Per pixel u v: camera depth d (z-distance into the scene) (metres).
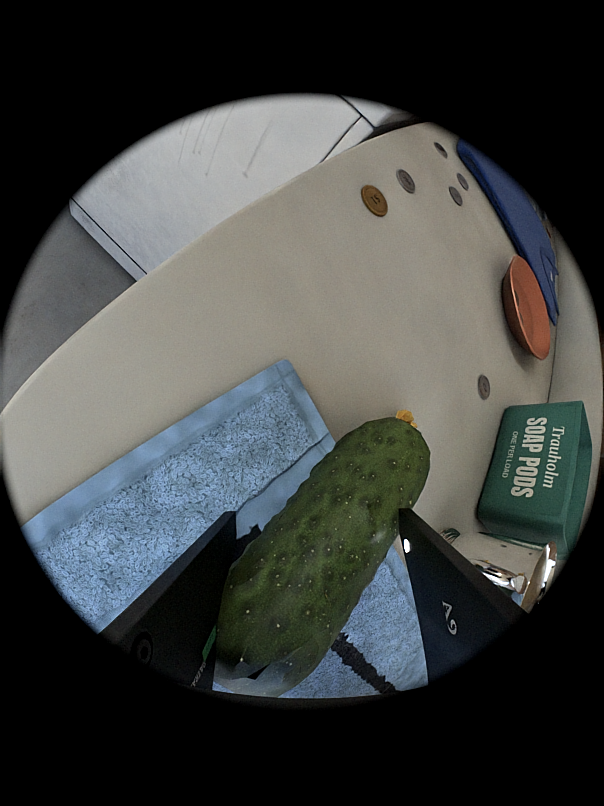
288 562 0.086
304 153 0.277
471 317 0.247
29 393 0.086
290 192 0.152
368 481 0.105
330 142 0.253
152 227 0.562
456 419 0.218
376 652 0.154
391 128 0.256
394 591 0.165
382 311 0.182
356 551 0.090
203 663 0.063
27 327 0.705
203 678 0.061
